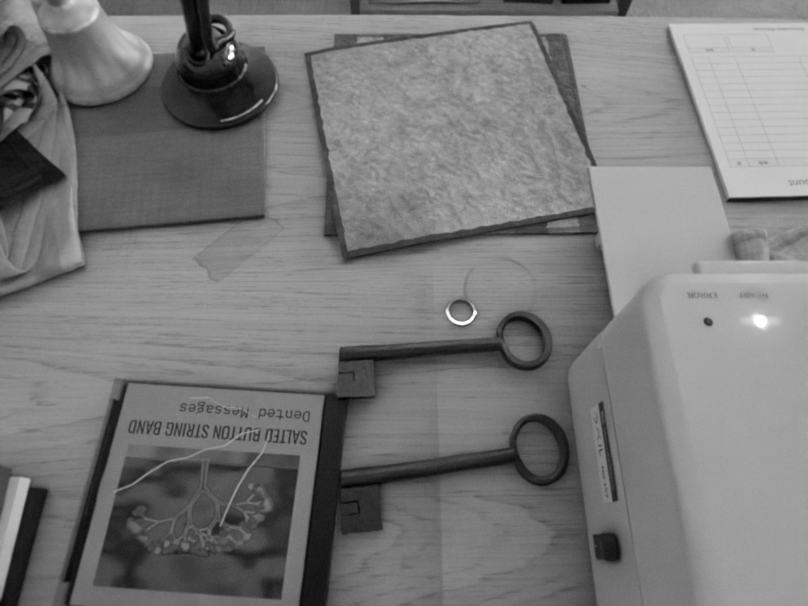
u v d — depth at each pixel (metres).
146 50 0.439
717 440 0.204
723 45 0.459
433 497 0.313
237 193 0.391
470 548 0.302
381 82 0.435
